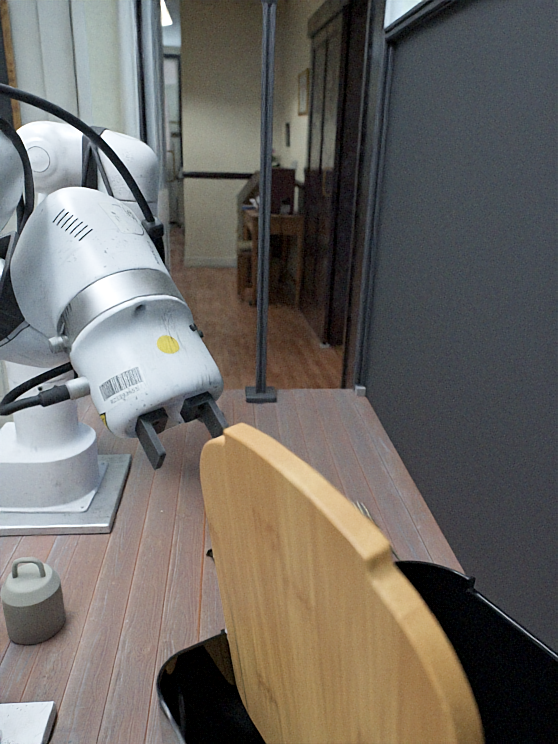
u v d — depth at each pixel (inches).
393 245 39.63
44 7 79.36
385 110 40.64
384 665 6.59
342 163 139.25
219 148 233.95
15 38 80.43
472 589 14.58
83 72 82.03
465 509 27.72
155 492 33.42
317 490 7.08
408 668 6.14
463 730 5.81
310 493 7.04
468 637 14.60
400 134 38.04
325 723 8.82
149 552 28.50
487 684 14.18
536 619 21.39
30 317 14.07
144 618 24.54
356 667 7.26
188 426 41.37
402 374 37.61
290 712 10.18
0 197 12.04
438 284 31.24
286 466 7.55
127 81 83.16
